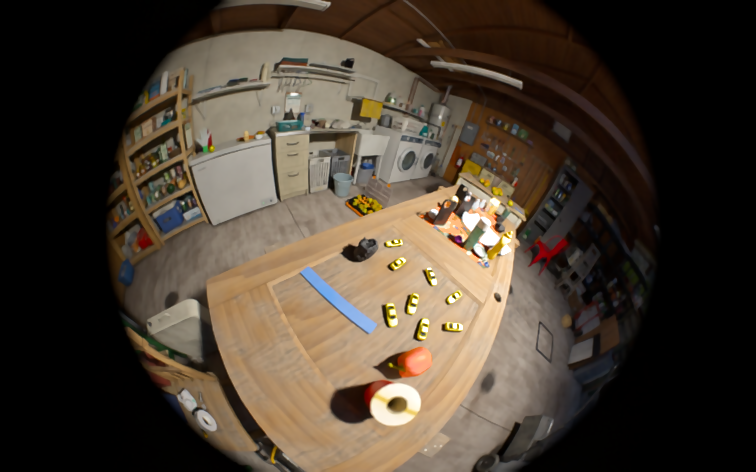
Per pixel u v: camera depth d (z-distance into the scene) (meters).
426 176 3.645
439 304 0.473
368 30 0.935
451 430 0.359
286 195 1.800
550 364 0.608
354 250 0.535
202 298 0.606
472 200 0.898
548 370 0.555
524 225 2.642
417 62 1.792
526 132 1.969
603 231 0.990
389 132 2.341
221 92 0.595
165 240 0.613
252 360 0.196
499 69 1.258
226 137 1.044
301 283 0.419
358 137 1.999
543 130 1.731
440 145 3.443
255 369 0.182
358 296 0.440
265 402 0.126
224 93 0.664
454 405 0.202
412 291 0.495
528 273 1.833
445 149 3.688
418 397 0.179
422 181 3.397
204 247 0.912
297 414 0.136
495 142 2.683
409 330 0.388
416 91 2.543
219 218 1.138
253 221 1.392
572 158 1.376
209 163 0.778
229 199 1.153
